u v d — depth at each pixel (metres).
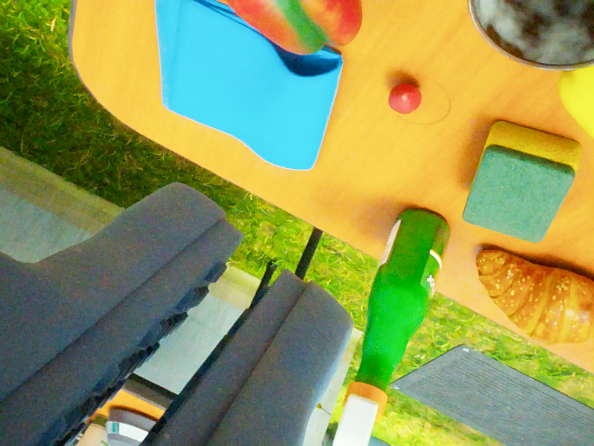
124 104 0.715
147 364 2.422
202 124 0.696
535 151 0.539
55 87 2.099
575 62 0.392
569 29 0.409
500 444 3.068
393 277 0.639
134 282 0.069
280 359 0.074
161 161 2.245
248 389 0.067
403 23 0.516
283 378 0.072
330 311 0.088
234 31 0.569
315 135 0.626
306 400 0.073
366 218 0.724
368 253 0.774
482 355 2.496
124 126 2.163
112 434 1.643
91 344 0.060
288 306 0.084
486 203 0.588
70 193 2.568
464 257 0.717
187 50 0.608
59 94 2.150
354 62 0.563
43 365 0.055
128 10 0.606
